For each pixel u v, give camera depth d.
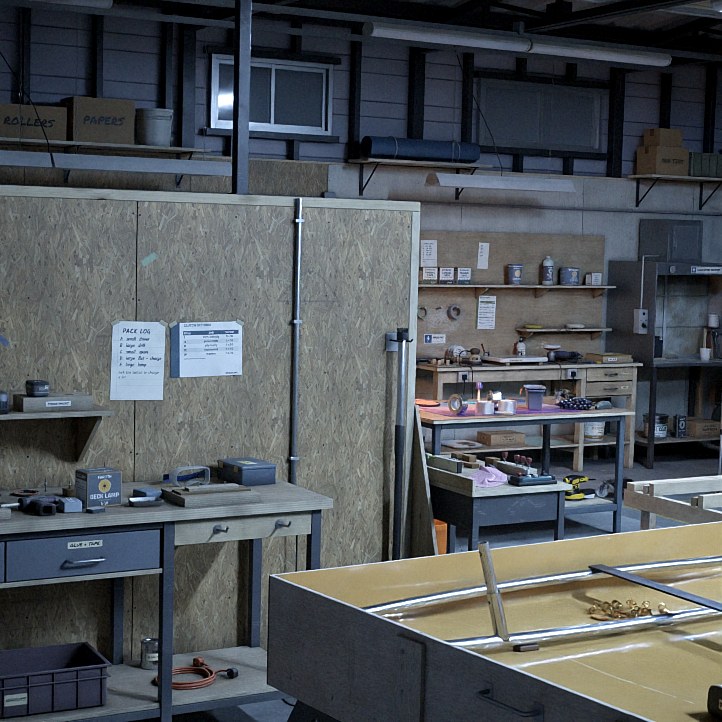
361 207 5.863
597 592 4.187
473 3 10.577
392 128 11.341
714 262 12.952
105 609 5.473
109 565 4.868
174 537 4.971
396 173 11.278
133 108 9.888
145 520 4.879
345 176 11.062
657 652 3.589
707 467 12.131
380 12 10.822
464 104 11.599
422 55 11.316
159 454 5.527
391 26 9.477
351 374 5.907
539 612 3.949
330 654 3.384
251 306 5.663
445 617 3.844
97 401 5.388
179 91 10.426
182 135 10.403
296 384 5.761
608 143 12.365
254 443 5.719
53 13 9.962
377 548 6.038
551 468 11.863
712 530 4.436
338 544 5.945
